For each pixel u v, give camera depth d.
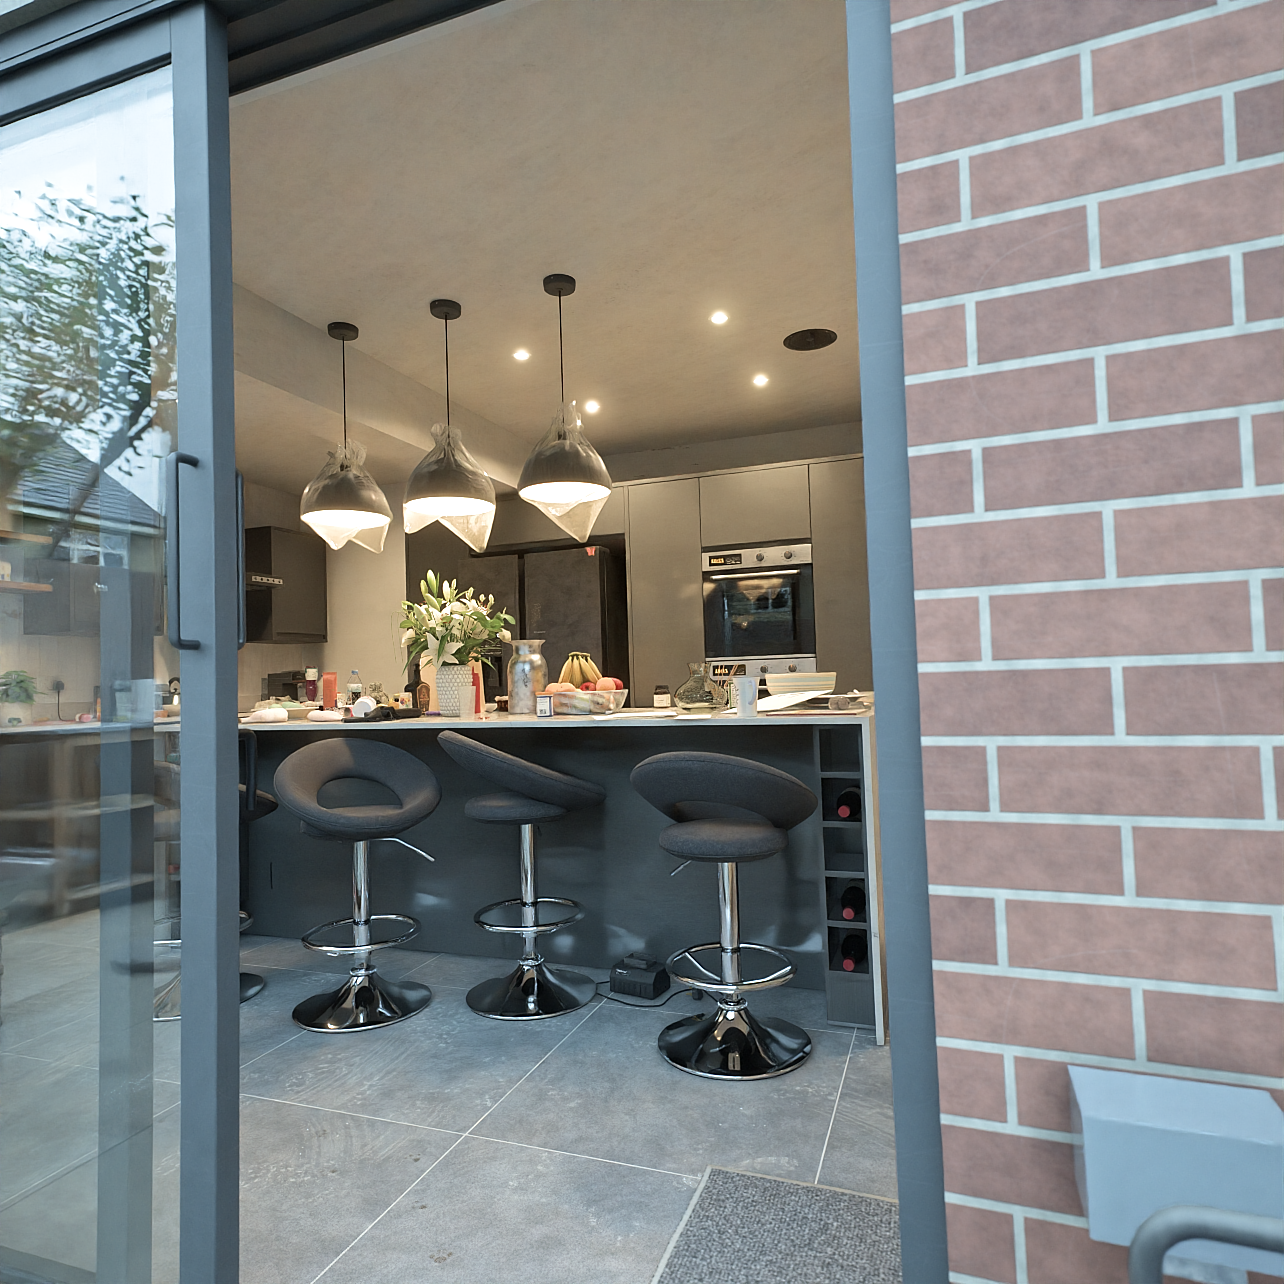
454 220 2.653
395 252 2.837
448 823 3.274
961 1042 0.833
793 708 3.096
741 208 2.635
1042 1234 0.803
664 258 2.930
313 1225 1.646
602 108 2.159
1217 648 0.768
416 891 3.315
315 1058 2.380
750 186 2.520
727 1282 1.448
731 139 2.299
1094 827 0.798
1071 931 0.802
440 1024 2.584
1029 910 0.815
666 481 4.668
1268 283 0.763
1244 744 0.758
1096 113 0.817
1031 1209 0.807
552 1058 2.326
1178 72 0.794
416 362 3.798
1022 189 0.838
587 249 2.853
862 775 2.455
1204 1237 0.608
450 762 3.279
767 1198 1.668
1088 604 0.805
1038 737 0.817
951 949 0.838
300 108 2.130
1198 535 0.776
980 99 0.854
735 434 5.078
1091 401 0.810
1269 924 0.748
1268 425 0.760
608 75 2.044
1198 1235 0.608
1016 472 0.831
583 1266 1.505
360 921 2.741
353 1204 1.707
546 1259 1.526
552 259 2.913
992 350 0.842
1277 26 0.768
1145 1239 0.621
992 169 0.848
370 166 2.370
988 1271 0.819
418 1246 1.573
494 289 3.120
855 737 2.713
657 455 5.336
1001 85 0.848
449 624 3.270
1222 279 0.776
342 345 3.543
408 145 2.283
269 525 6.044
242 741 3.612
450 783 3.276
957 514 0.849
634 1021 2.557
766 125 2.246
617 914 3.013
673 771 2.177
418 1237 1.599
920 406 0.865
